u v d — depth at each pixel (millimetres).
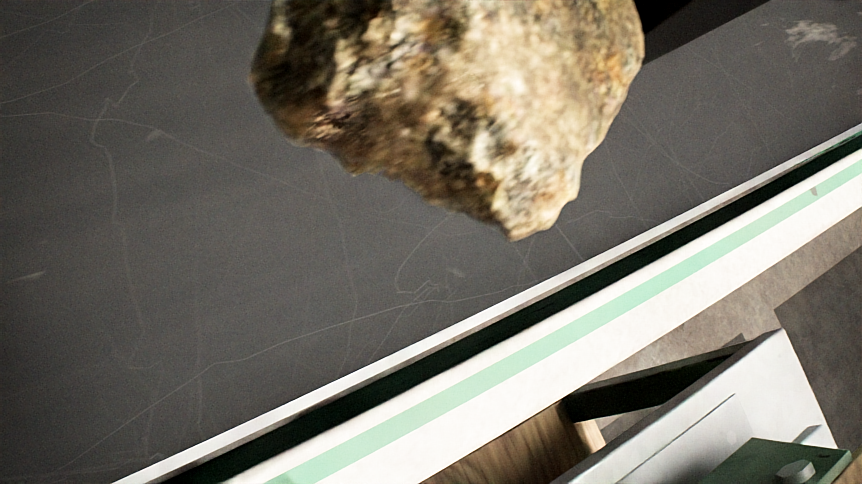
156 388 244
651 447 670
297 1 98
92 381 235
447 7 89
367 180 304
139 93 271
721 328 1532
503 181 92
